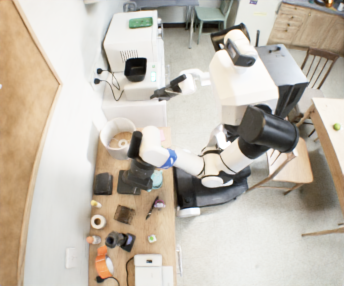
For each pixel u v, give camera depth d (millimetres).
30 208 481
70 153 819
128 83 1184
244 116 549
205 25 3055
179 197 1567
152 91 1200
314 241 1470
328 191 1697
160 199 1019
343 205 1055
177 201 1735
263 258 1448
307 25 2339
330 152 1222
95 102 1158
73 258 701
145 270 779
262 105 542
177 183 1627
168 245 903
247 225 1603
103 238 918
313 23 2288
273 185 1771
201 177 701
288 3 2079
